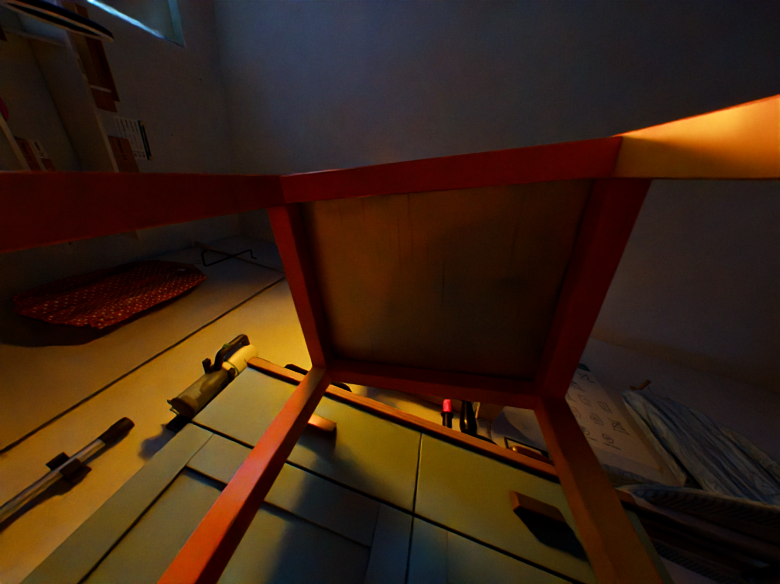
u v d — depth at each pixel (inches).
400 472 18.11
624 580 8.07
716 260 61.76
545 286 13.06
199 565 9.30
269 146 76.64
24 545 21.57
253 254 81.80
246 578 12.53
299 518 14.94
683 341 72.95
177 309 49.53
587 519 9.71
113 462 27.72
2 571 20.22
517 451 22.42
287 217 13.46
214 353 43.62
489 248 12.86
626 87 51.71
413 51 57.54
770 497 37.26
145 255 65.18
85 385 33.08
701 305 67.31
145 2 51.59
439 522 15.98
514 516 17.16
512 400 15.60
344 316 17.68
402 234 13.69
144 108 55.84
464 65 56.46
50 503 24.04
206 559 9.43
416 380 17.01
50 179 5.29
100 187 6.05
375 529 15.03
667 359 76.69
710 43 46.35
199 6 60.19
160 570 12.19
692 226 59.79
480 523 16.40
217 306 52.89
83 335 39.77
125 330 42.35
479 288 14.05
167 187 7.51
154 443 30.09
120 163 48.24
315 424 18.93
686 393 63.28
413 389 17.45
